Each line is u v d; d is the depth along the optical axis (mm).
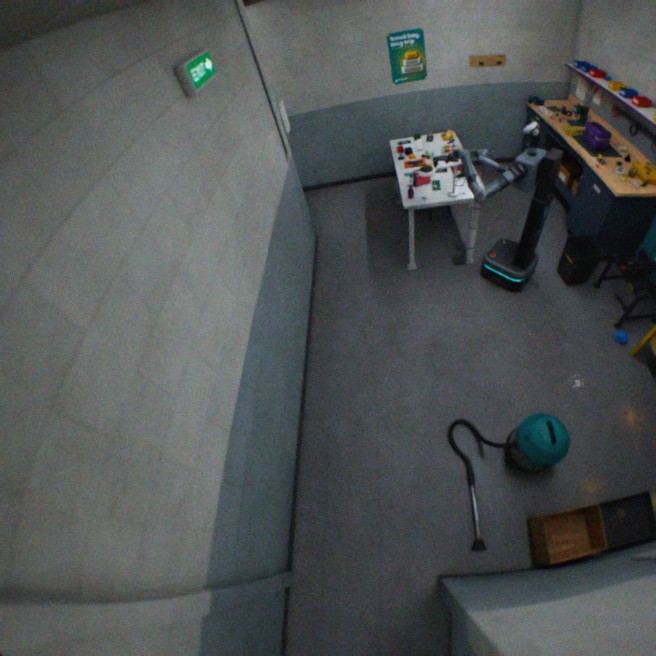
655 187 2043
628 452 1846
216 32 1561
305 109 3707
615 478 1787
